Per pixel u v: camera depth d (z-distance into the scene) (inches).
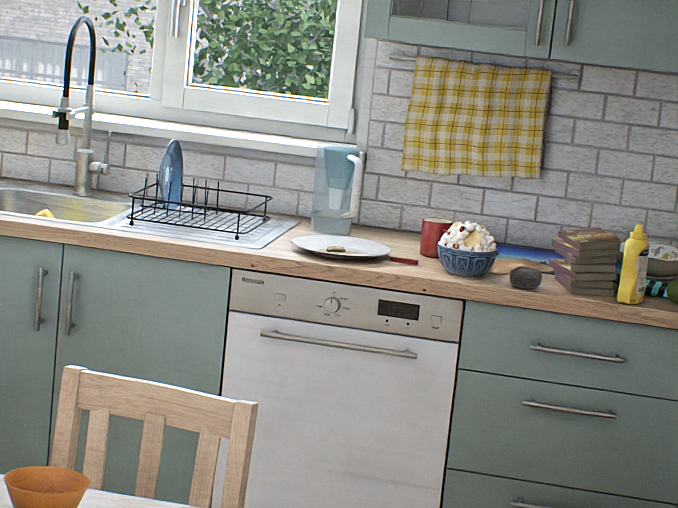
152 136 199.74
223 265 176.19
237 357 178.09
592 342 170.47
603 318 169.21
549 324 171.05
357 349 173.56
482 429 174.06
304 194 198.32
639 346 169.59
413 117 191.59
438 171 191.88
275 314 176.40
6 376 183.60
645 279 170.85
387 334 174.56
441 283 171.91
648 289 174.22
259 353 177.55
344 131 201.50
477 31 178.25
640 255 168.50
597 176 191.39
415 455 175.89
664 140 189.25
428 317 173.24
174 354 179.42
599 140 190.67
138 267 178.75
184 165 200.65
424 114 191.32
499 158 190.69
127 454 182.20
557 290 172.53
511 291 170.62
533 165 189.88
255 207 185.05
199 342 178.67
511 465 174.03
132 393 132.47
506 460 174.06
